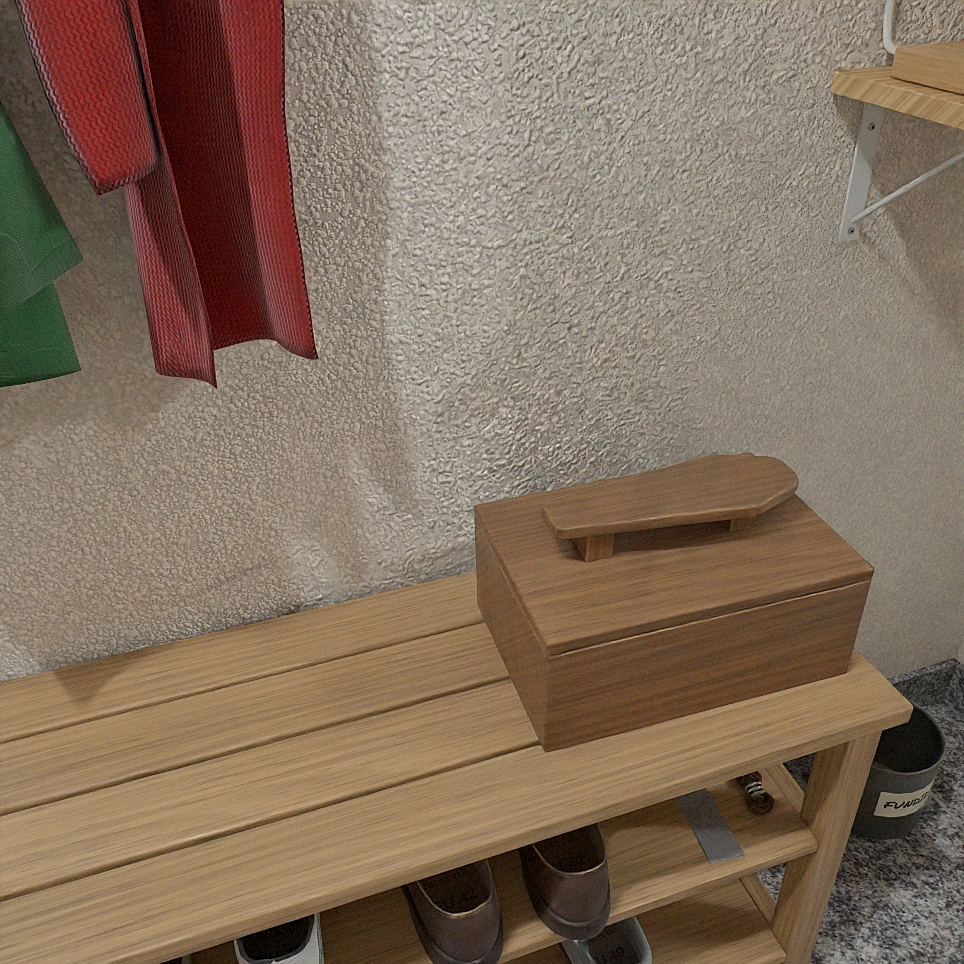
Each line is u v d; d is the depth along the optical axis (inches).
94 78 19.72
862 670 31.40
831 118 31.88
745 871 32.96
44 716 30.48
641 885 32.40
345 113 26.53
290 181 24.28
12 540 29.97
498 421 33.86
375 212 28.32
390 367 31.24
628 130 29.65
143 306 27.48
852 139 32.60
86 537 30.79
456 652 32.56
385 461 33.14
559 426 34.90
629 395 35.23
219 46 23.07
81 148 20.16
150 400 29.06
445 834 26.37
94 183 20.44
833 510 42.63
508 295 31.30
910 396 40.38
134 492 30.52
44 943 23.91
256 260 25.97
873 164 33.44
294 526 33.29
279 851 26.03
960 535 46.88
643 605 27.52
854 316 36.91
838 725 29.40
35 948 23.80
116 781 28.30
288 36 25.02
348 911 31.83
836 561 29.07
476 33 26.58
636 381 34.99
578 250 31.30
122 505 30.62
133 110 20.53
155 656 32.73
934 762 45.80
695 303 34.03
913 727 47.44
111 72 19.87
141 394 28.86
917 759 47.73
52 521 30.09
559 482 36.32
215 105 24.12
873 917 42.88
